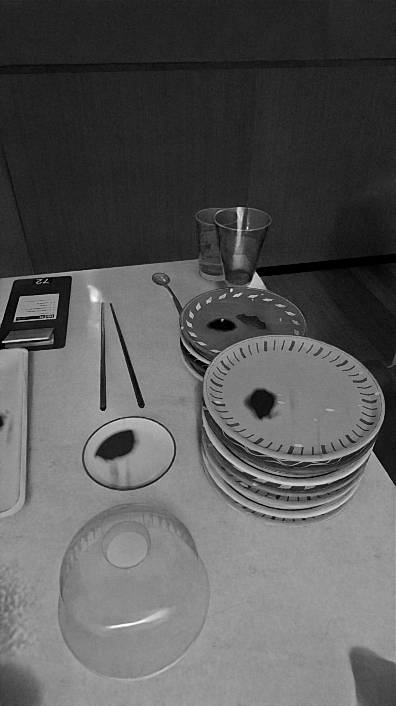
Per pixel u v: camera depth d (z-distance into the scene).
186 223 1.915
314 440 0.349
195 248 1.994
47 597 0.355
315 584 0.364
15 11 1.396
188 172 1.789
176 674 0.316
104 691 0.308
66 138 1.623
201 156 1.762
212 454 0.387
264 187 1.893
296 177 1.897
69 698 0.305
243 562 0.378
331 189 1.964
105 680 0.313
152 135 1.679
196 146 1.736
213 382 0.398
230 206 1.912
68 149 1.646
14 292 0.701
